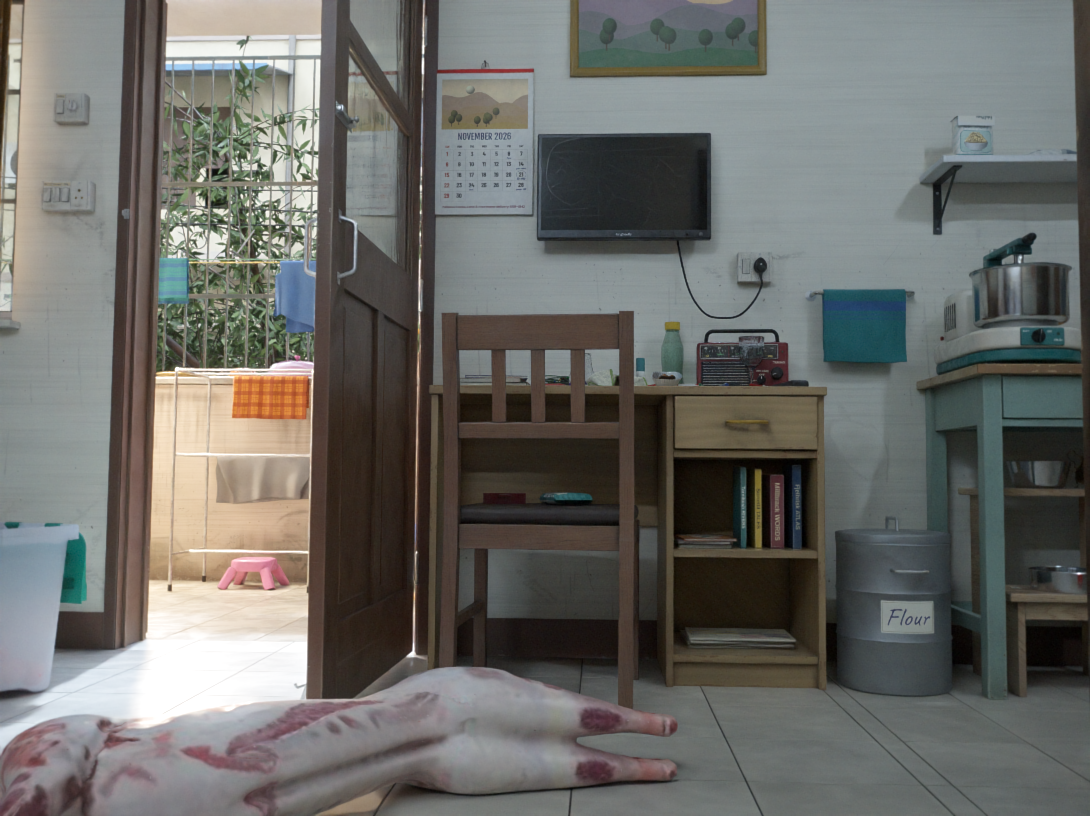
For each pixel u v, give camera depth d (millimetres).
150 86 3285
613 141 3003
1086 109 993
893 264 3026
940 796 1721
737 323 3038
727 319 3040
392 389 2776
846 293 2960
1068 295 2582
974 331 2797
